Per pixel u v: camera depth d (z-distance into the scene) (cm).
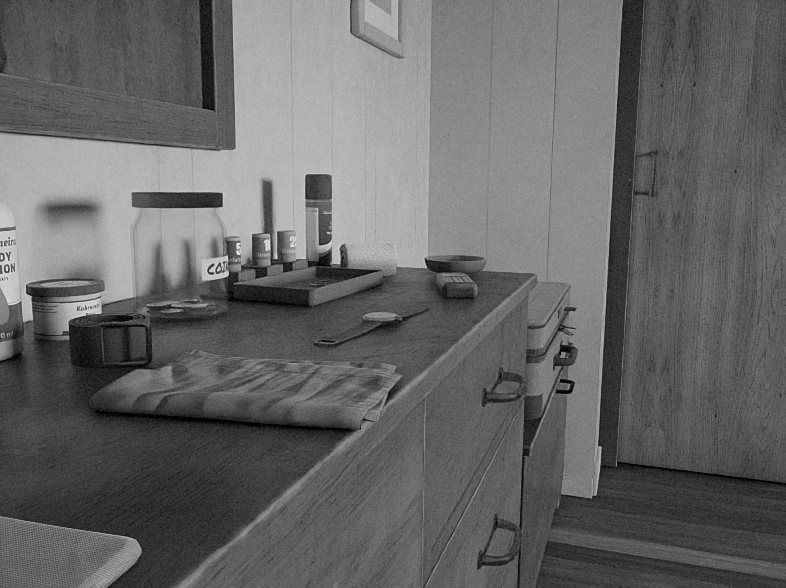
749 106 220.7
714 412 236.9
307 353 63.5
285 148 133.1
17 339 60.8
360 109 167.5
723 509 216.3
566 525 205.3
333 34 150.6
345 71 157.8
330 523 43.5
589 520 208.5
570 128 209.8
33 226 78.4
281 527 34.5
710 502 221.1
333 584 44.6
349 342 68.0
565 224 214.2
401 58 190.0
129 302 89.3
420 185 217.4
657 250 235.3
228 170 115.0
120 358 58.6
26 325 74.6
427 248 228.8
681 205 231.0
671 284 235.4
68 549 27.9
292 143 135.9
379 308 86.6
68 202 83.0
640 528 203.9
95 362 57.7
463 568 82.8
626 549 192.1
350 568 47.3
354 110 164.0
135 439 42.0
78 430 43.4
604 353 243.2
